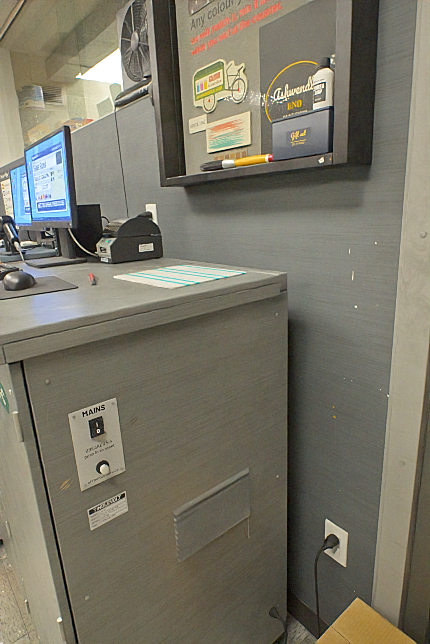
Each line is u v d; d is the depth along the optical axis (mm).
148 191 1495
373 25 733
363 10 708
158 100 1182
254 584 1077
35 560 828
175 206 1379
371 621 959
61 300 752
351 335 935
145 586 830
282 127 855
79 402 662
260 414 960
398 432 863
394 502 908
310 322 1022
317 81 781
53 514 670
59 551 697
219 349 838
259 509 1028
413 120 725
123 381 707
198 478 869
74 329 624
